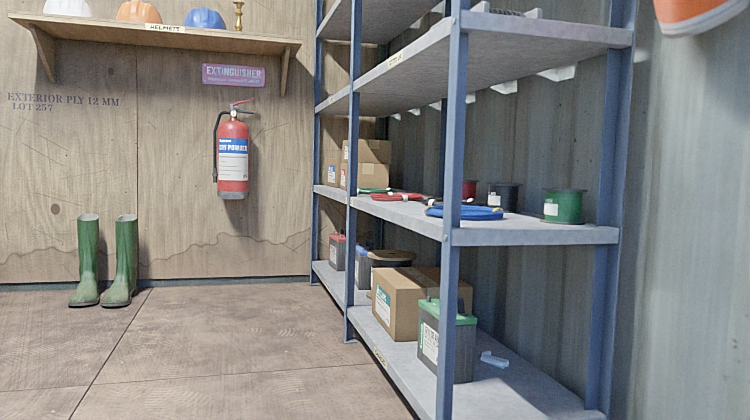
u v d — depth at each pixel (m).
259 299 2.399
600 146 1.156
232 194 2.465
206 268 2.624
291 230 2.721
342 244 2.460
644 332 1.042
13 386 1.427
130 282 2.353
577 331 1.217
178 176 2.551
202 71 2.536
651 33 1.053
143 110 2.484
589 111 1.181
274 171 2.671
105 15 2.407
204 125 2.563
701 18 0.779
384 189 2.076
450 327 1.013
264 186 2.665
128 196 2.499
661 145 0.989
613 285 1.079
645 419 1.015
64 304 2.226
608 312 1.093
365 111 2.467
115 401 1.357
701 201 0.904
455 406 1.114
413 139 2.429
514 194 1.364
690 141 0.919
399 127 2.663
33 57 2.345
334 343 1.843
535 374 1.300
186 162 2.555
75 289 2.480
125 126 2.469
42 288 2.446
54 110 2.385
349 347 1.807
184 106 2.531
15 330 1.880
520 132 1.466
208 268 2.626
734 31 0.862
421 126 2.246
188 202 2.574
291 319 2.109
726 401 0.887
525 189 1.440
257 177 2.652
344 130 2.749
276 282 2.735
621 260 1.130
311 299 2.426
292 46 2.387
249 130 2.621
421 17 2.359
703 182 0.901
